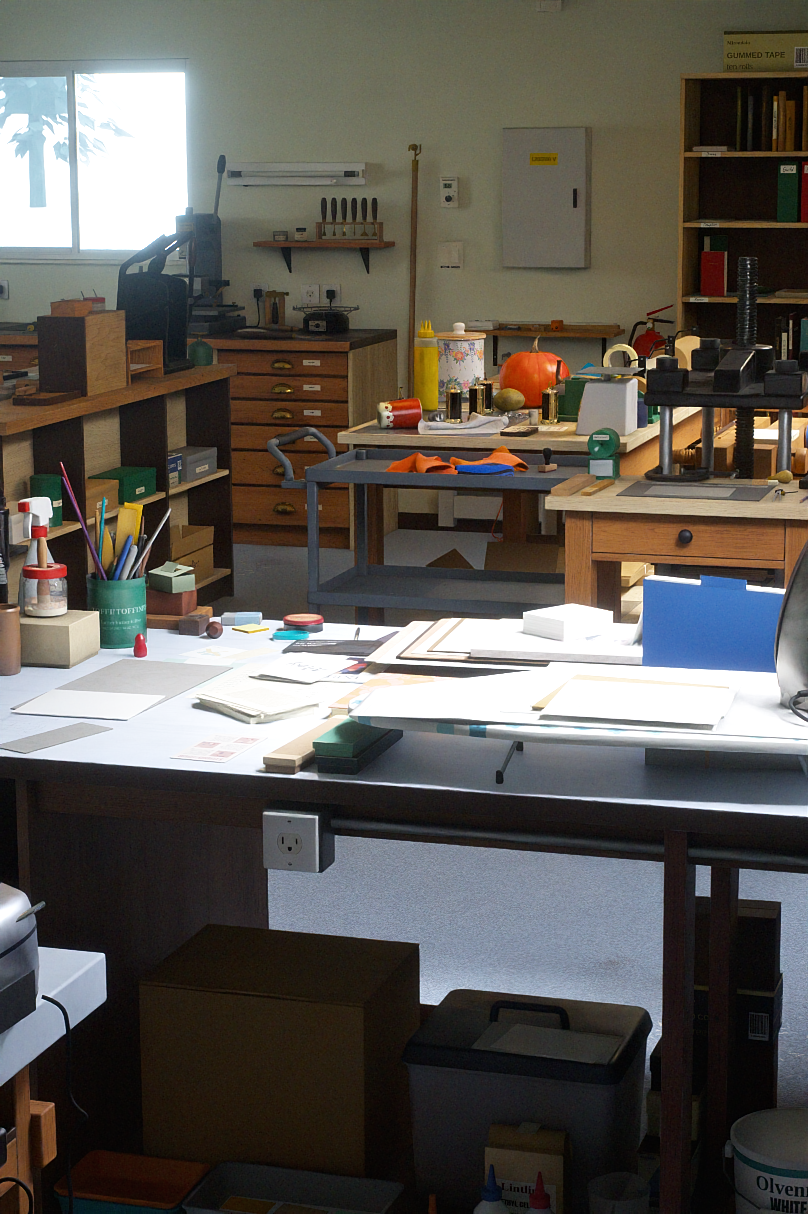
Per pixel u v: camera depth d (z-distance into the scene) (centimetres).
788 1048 471.4
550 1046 380.7
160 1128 397.5
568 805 342.2
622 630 428.6
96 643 436.5
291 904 561.1
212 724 386.0
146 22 1080.5
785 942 532.7
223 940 412.9
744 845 341.9
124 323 834.2
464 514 1071.3
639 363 741.1
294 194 1074.7
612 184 1032.3
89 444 842.6
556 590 674.9
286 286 1083.5
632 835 346.5
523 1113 379.9
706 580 387.5
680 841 341.4
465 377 780.8
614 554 583.5
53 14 1092.8
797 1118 365.5
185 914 434.6
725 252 995.8
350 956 404.4
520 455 682.3
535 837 348.8
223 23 1070.1
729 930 380.8
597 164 1032.7
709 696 355.7
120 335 831.5
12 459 787.0
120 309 876.8
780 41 970.5
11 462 786.4
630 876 580.4
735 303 1024.9
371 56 1053.2
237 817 364.4
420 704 356.3
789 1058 466.3
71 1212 259.8
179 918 432.0
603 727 342.4
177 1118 396.2
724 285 998.2
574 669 377.0
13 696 406.1
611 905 558.9
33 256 1122.5
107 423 856.0
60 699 401.8
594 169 1033.4
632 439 688.4
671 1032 347.0
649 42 1017.0
